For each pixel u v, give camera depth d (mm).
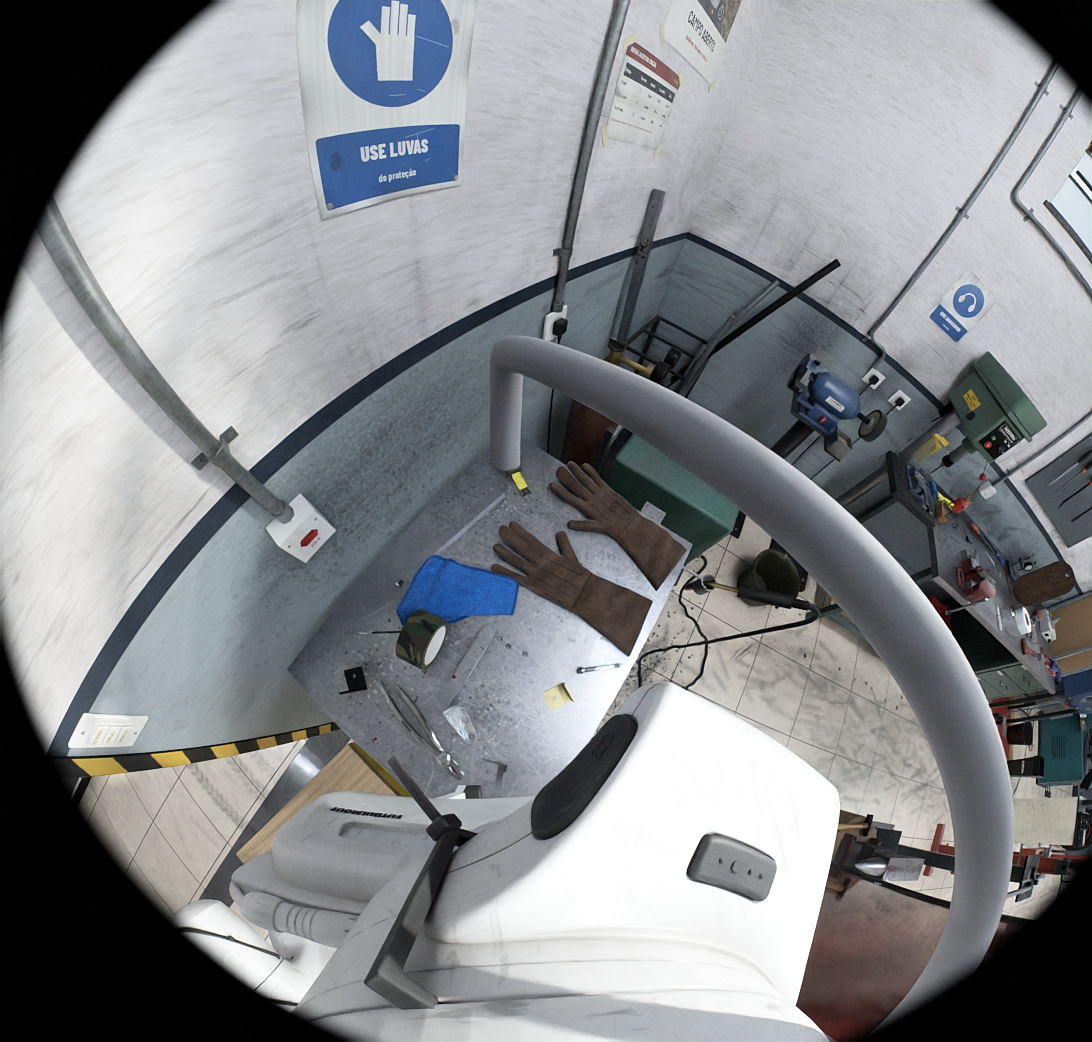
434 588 599
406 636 463
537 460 836
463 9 114
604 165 504
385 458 517
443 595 596
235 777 575
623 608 662
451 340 506
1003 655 979
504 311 584
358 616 534
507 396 57
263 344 225
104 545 105
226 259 143
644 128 494
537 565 676
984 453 742
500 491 738
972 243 583
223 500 248
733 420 1816
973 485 1134
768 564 1677
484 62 188
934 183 539
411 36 114
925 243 707
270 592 368
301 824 52
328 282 256
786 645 1556
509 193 388
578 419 988
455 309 469
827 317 1152
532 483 797
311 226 198
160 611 178
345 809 73
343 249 246
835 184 762
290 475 339
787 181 850
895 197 666
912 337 972
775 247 1070
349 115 143
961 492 1203
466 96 213
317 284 245
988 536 1202
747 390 1635
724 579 1705
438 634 549
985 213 480
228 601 288
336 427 382
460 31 137
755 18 347
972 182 442
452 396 603
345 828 62
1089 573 727
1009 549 1131
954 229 591
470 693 520
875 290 952
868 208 755
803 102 590
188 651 223
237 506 271
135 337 97
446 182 291
